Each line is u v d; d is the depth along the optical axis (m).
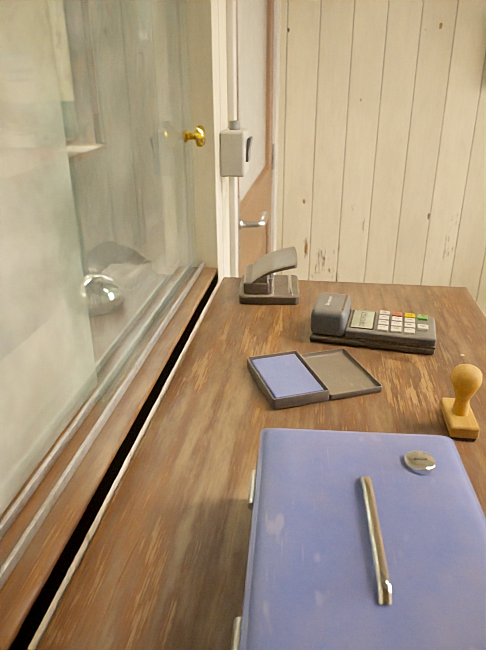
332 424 0.621
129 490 0.525
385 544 0.357
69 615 0.403
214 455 0.572
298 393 0.655
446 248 2.182
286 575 0.336
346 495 0.399
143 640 0.385
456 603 0.316
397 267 2.242
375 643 0.294
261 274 0.927
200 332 0.844
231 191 1.097
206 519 0.490
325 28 1.923
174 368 0.741
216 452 0.577
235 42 1.002
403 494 0.399
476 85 1.929
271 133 1.950
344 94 2.003
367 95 1.993
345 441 0.457
